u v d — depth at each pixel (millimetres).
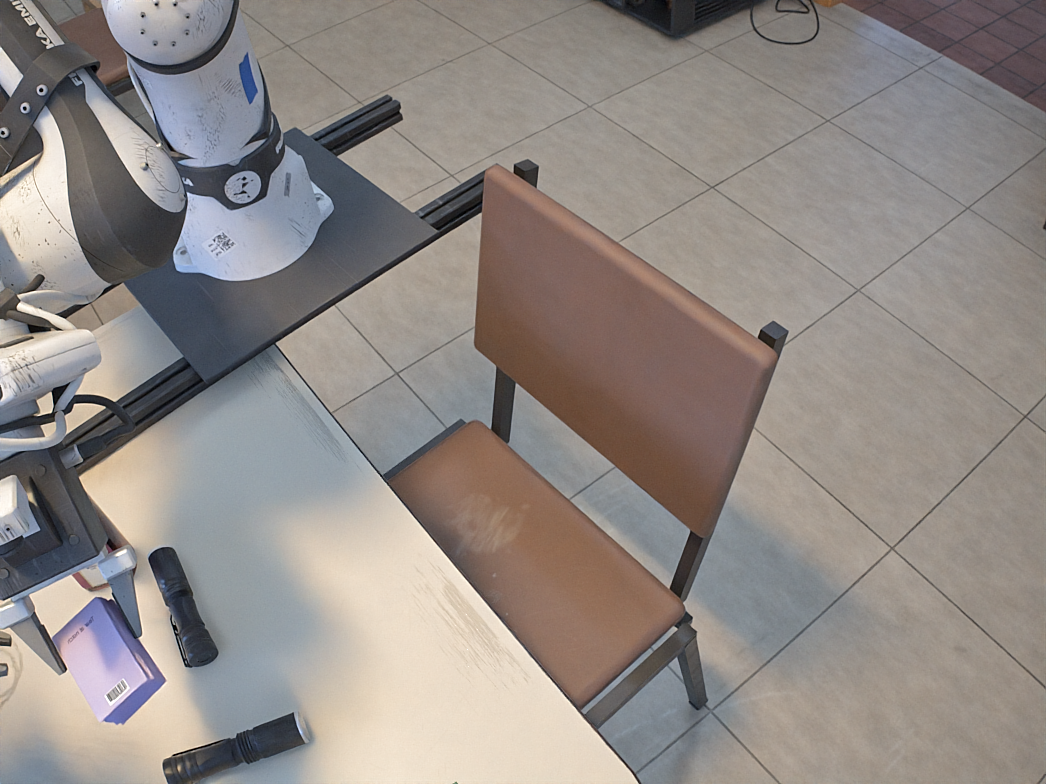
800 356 1857
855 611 1503
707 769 1359
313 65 2677
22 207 505
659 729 1406
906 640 1461
